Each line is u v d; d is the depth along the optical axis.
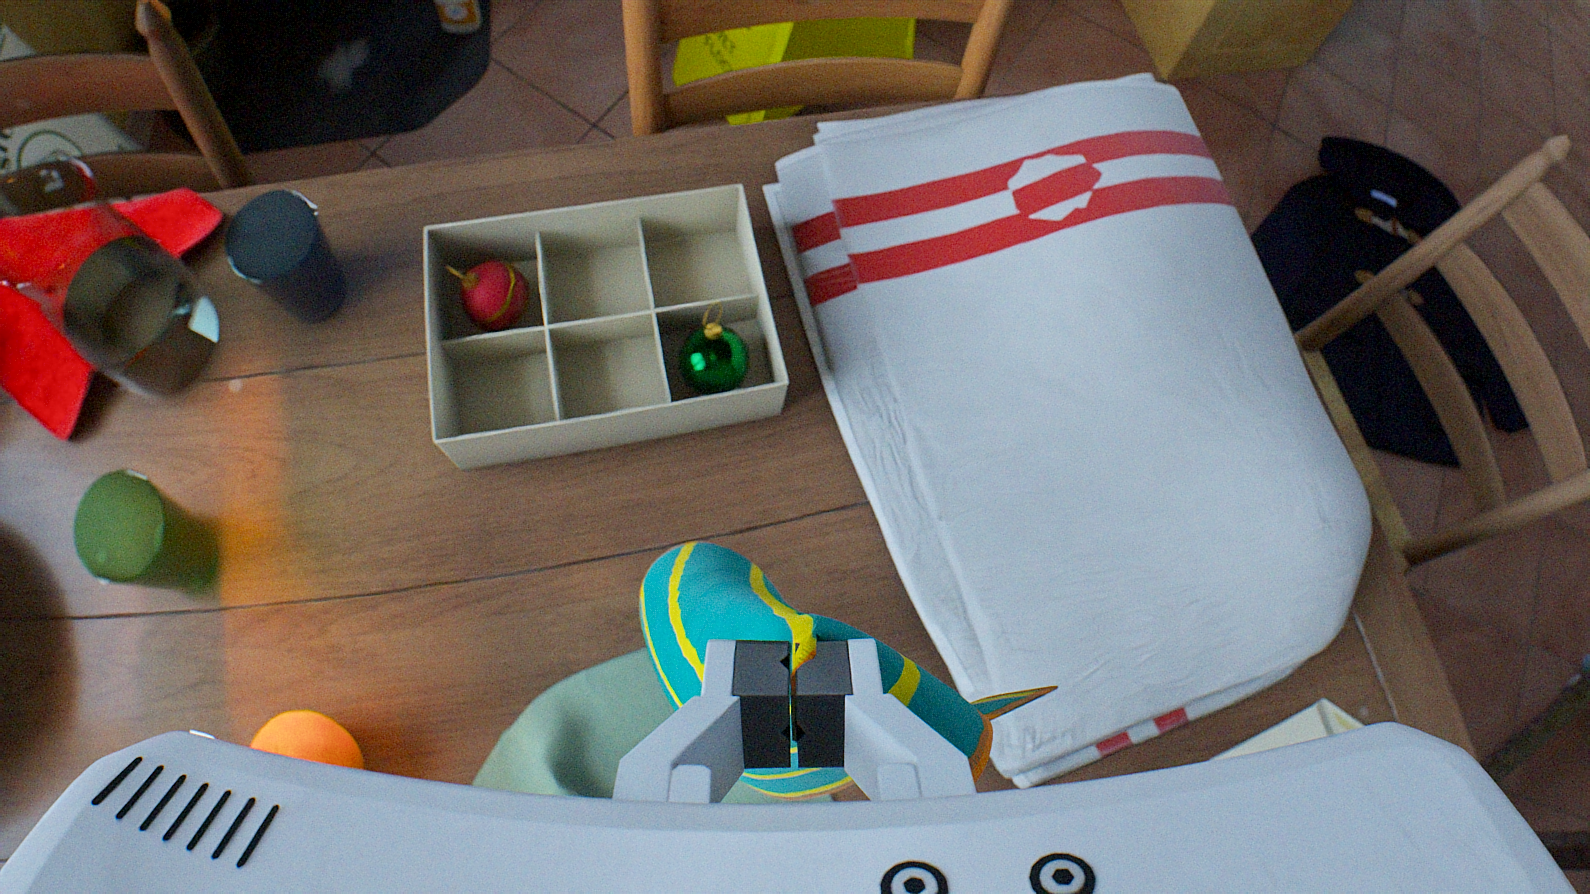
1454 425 0.981
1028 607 0.576
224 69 1.398
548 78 1.655
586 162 0.731
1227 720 0.583
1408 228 1.966
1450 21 2.551
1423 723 0.604
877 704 0.128
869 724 0.124
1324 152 1.986
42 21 0.995
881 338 0.695
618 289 0.672
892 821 0.095
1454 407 0.980
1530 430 1.728
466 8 1.606
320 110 1.478
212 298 0.570
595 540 0.562
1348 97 2.199
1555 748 1.301
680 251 0.705
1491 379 1.765
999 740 0.531
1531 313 1.931
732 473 0.616
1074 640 0.563
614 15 1.782
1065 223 0.736
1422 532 1.529
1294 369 0.728
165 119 1.367
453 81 1.592
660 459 0.608
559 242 0.658
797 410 0.656
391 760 0.438
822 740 0.131
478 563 0.530
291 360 0.566
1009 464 0.656
